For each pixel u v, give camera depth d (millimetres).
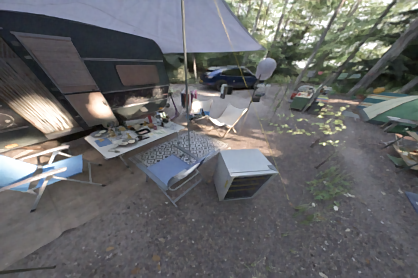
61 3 1099
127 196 1742
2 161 1403
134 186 1883
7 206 1575
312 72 8093
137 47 2615
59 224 1418
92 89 2366
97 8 1262
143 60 2820
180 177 1299
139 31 1685
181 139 3030
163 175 1641
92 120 2650
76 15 1490
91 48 2143
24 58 1730
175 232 1402
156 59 3020
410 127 3624
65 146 1714
